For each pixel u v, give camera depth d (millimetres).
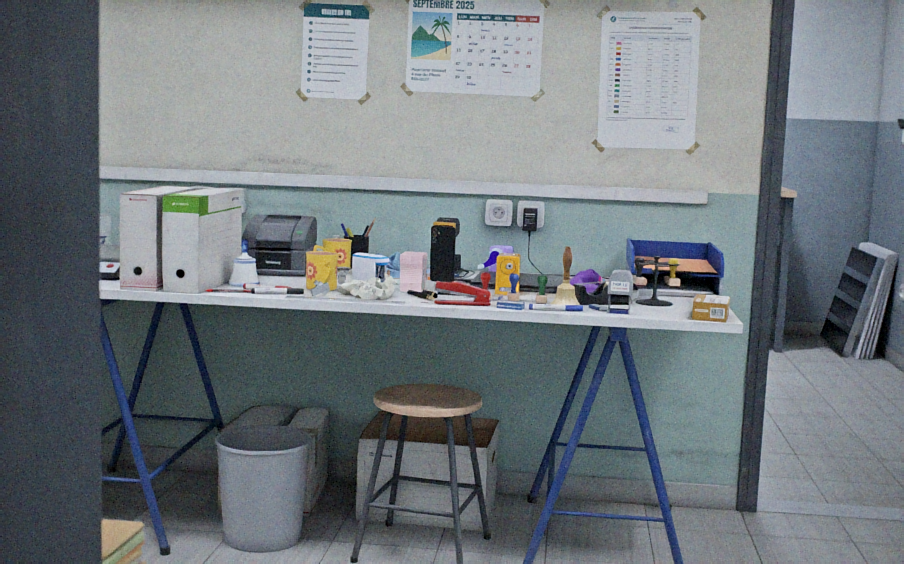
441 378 3662
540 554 3181
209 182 3649
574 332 3592
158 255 2951
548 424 3641
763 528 3450
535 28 3481
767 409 4927
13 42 517
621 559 3165
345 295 2995
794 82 6581
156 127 3661
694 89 3451
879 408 5016
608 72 3474
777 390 5295
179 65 3626
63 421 664
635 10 3441
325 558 3097
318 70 3576
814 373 5698
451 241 3262
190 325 3647
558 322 2827
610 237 3540
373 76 3559
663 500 2903
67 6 640
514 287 2989
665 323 2797
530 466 3666
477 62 3515
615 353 3586
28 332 547
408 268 3088
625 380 3594
